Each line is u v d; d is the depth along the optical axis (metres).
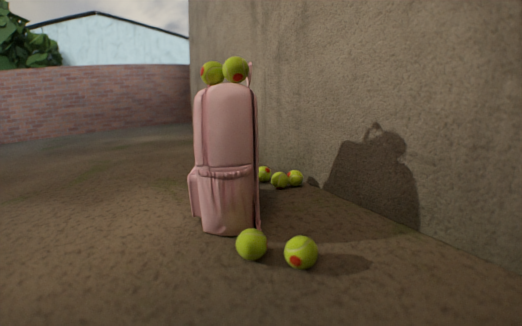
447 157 0.369
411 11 0.365
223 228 0.462
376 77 0.487
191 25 1.917
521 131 0.244
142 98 4.249
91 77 3.576
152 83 4.275
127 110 4.144
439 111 0.369
